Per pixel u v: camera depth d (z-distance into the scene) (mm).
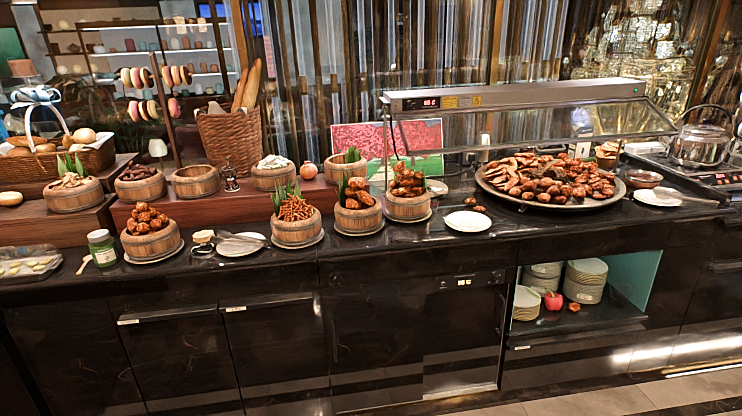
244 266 1418
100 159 1711
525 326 1804
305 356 1673
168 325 1517
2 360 1394
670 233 1686
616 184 1774
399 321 1669
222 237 1468
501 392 2004
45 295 1397
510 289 1711
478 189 1920
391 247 1475
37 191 1646
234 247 1489
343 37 2108
